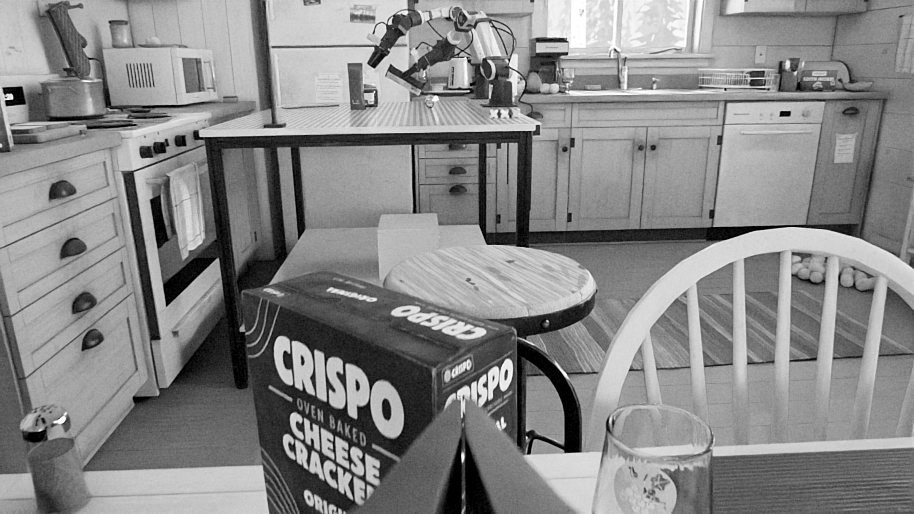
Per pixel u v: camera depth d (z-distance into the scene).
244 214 3.370
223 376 2.351
